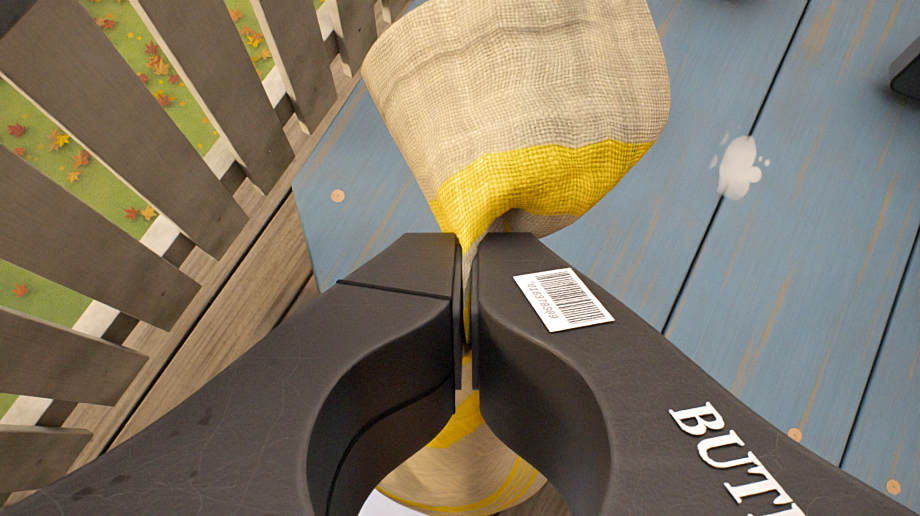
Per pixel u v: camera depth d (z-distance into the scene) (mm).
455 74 102
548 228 104
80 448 1003
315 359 74
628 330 78
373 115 469
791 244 459
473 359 91
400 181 455
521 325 79
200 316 1144
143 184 802
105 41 629
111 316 942
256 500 56
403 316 81
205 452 61
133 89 699
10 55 544
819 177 475
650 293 443
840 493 56
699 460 59
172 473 59
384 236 444
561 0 106
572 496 81
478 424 138
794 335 440
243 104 917
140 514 55
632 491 56
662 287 445
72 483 58
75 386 899
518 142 97
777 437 62
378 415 81
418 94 106
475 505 216
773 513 54
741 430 63
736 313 442
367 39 1191
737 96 490
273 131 1042
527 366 79
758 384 430
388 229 445
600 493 67
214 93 839
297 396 68
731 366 432
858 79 500
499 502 235
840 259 458
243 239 1181
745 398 427
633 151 105
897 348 442
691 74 493
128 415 1089
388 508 627
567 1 106
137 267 886
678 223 458
